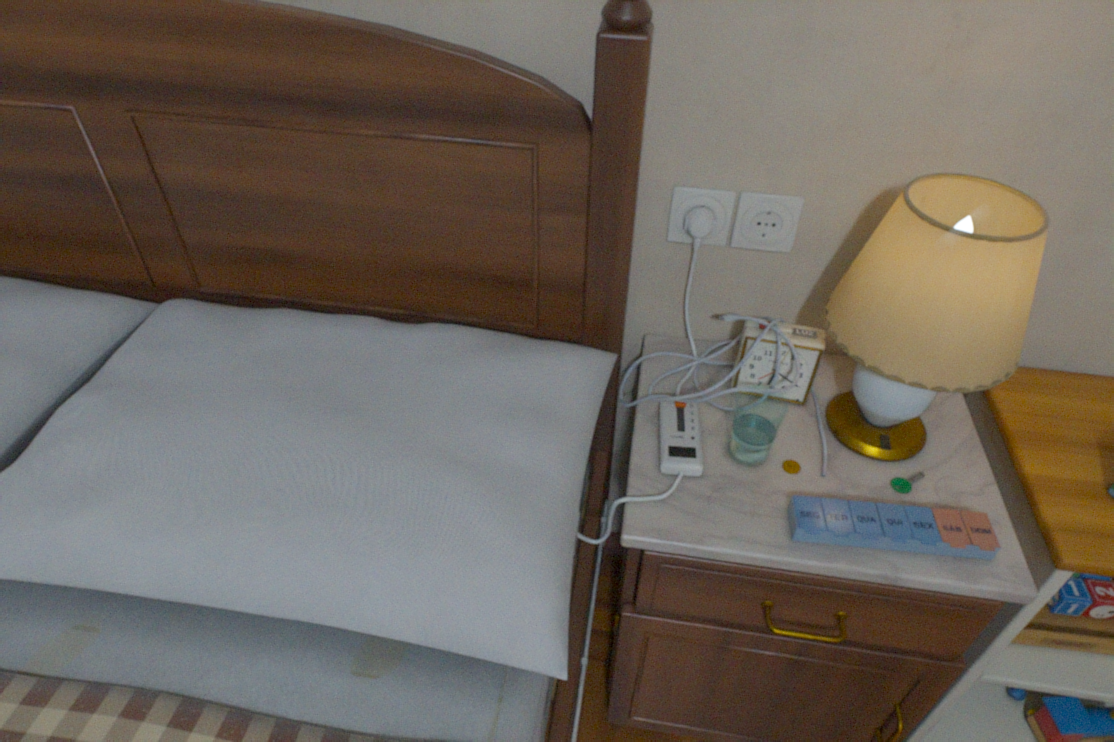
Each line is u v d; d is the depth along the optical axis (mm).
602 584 1433
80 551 718
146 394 855
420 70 827
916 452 894
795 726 1045
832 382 1001
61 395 949
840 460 893
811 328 924
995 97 793
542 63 848
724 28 790
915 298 723
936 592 786
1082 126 798
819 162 873
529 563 706
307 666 729
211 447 788
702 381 999
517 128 855
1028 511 855
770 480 867
